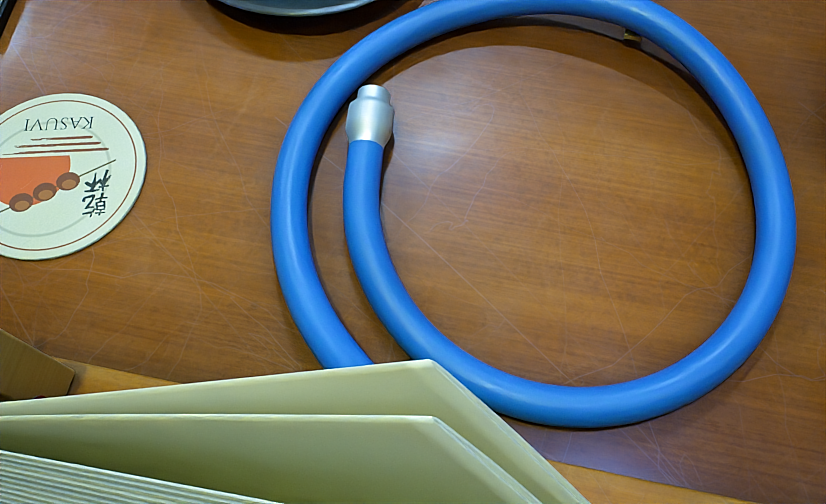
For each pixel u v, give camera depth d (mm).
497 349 358
